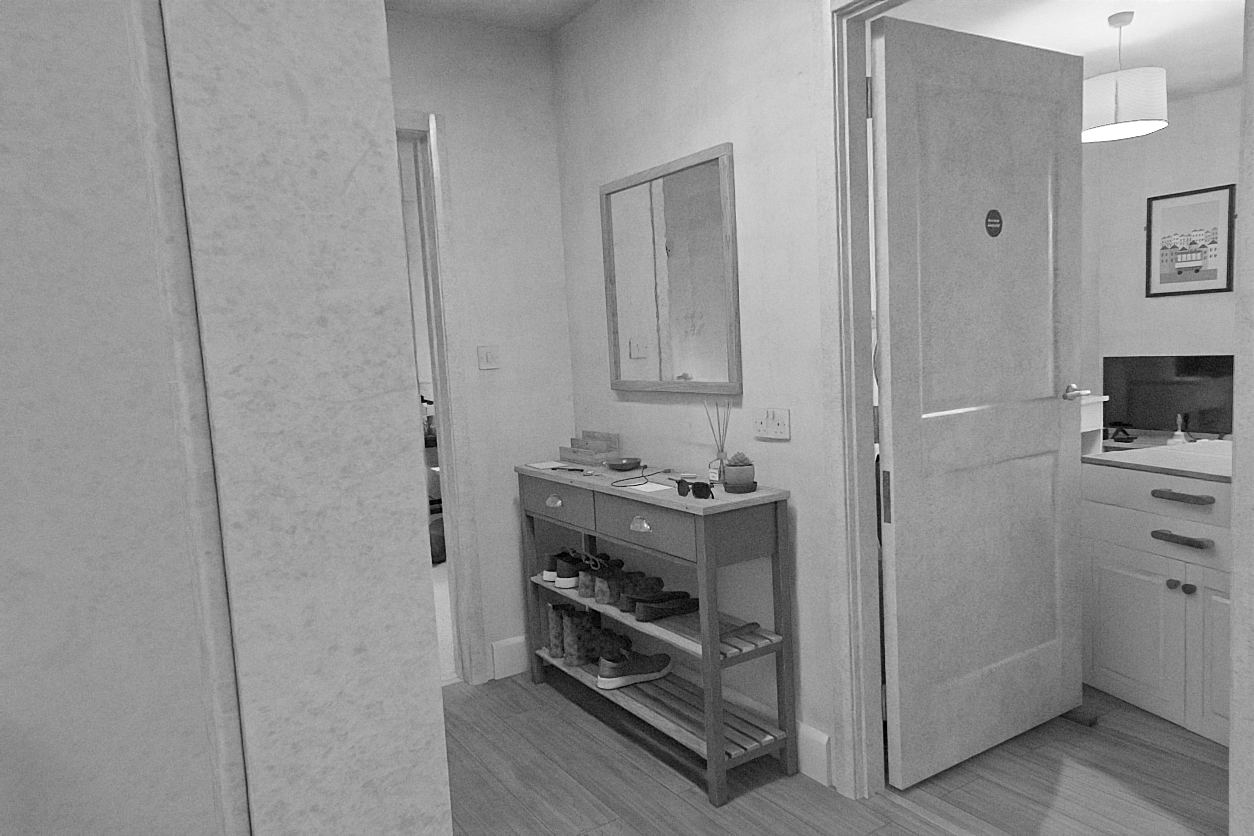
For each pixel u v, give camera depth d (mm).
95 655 495
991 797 2294
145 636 508
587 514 2736
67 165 474
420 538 482
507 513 3276
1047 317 2560
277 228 432
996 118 2375
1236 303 1475
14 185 462
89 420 486
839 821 2217
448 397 3120
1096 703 2809
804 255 2270
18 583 473
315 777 459
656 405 2919
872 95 2167
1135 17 3472
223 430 424
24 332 468
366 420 462
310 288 442
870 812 2251
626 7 2826
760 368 2460
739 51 2398
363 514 464
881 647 2495
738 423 2567
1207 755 2458
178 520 513
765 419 2451
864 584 2261
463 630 3236
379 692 474
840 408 2204
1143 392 5036
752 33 2349
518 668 3321
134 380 497
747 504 2289
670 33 2647
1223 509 2441
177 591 515
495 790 2464
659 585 2888
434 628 489
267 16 424
